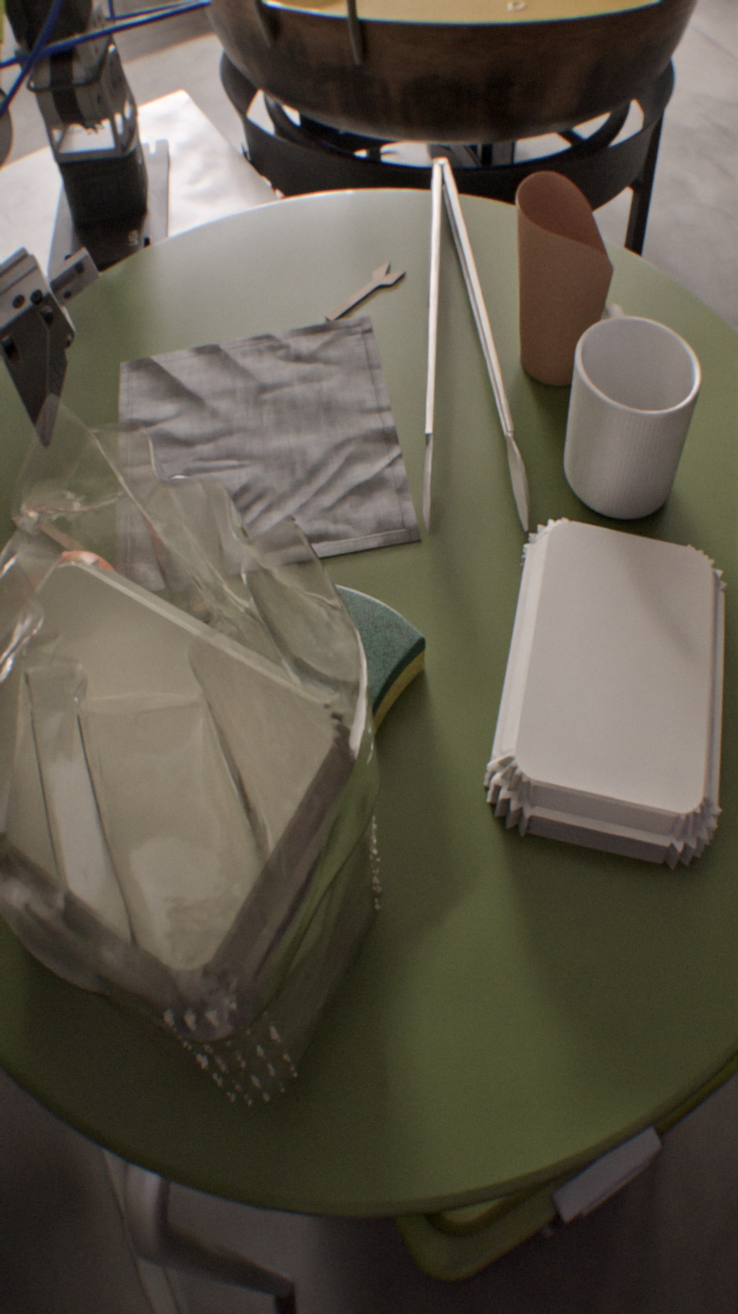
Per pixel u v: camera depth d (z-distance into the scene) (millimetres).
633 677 501
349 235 778
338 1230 1010
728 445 632
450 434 645
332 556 593
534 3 1211
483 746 519
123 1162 880
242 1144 413
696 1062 422
